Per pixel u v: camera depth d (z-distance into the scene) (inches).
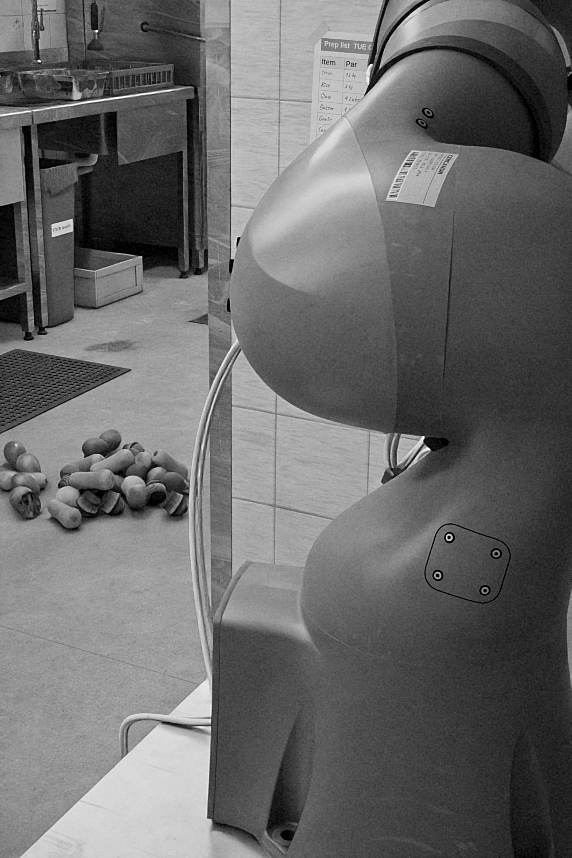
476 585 27.75
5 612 113.09
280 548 98.86
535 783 29.84
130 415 162.89
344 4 82.43
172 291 225.01
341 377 26.57
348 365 26.31
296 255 26.33
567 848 30.34
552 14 38.00
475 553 27.65
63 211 197.35
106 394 170.71
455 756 28.78
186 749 35.52
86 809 32.94
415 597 28.12
